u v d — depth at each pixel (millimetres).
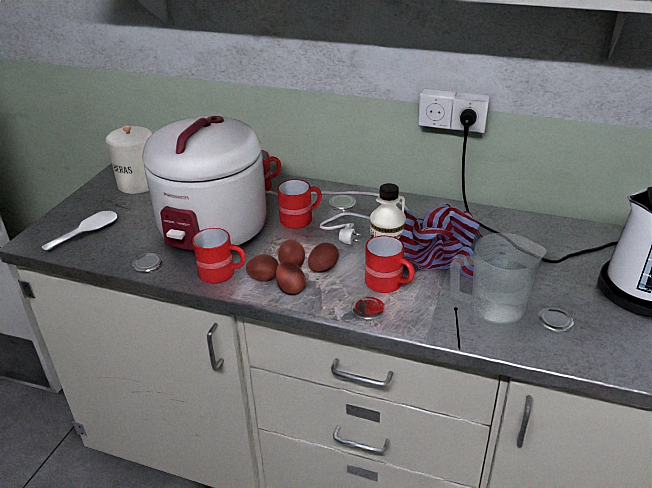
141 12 1658
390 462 1519
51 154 2059
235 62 1646
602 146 1445
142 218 1613
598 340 1211
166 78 1745
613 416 1187
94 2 1689
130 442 1851
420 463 1483
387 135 1614
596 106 1402
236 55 1634
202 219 1406
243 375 1528
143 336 1544
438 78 1488
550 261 1411
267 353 1450
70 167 2062
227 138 1407
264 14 1546
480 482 1496
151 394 1673
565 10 1316
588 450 1256
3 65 1918
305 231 1545
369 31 1482
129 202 1680
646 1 1066
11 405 2226
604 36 1318
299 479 1691
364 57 1521
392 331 1246
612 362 1163
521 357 1181
